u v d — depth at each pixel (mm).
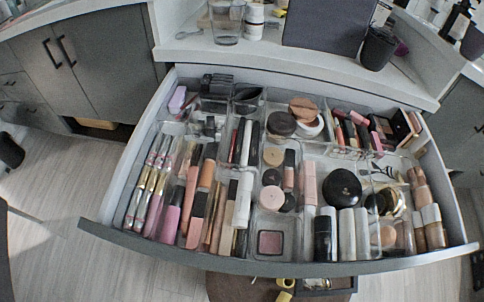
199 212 308
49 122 789
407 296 630
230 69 440
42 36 375
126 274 723
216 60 421
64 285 617
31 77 519
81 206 889
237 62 419
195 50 404
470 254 664
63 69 488
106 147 1132
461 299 516
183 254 213
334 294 216
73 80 529
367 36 363
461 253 184
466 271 617
